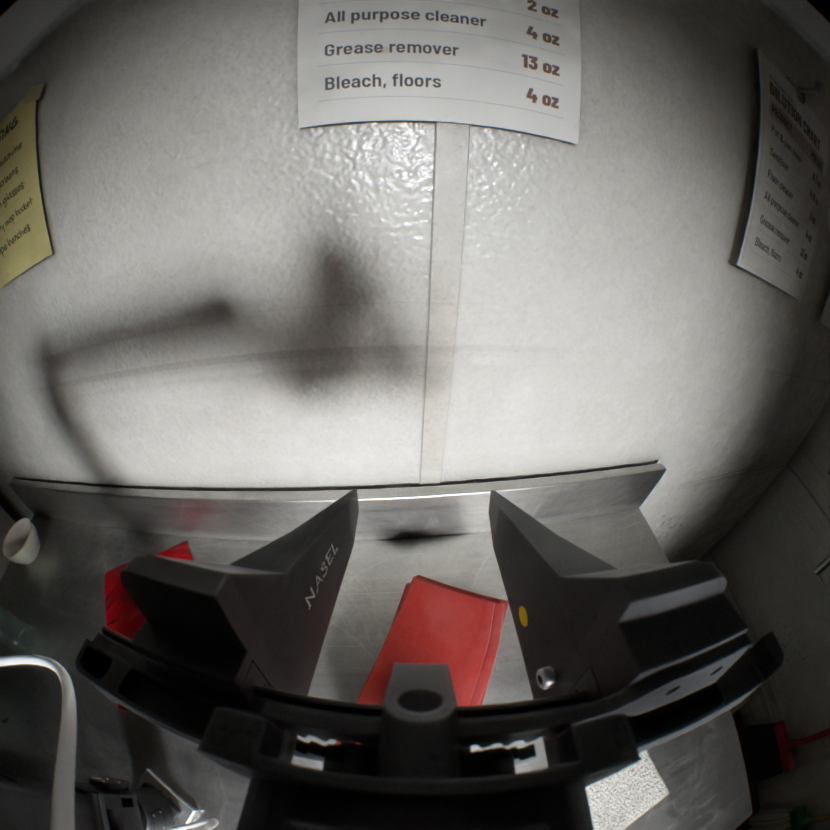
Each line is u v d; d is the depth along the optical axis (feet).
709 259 0.778
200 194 0.602
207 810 0.458
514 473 1.394
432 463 1.288
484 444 1.261
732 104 0.364
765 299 0.859
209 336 0.868
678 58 0.321
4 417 0.871
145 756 0.546
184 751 0.629
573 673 0.177
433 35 0.394
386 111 0.531
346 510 0.350
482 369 1.041
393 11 0.340
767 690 1.392
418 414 1.138
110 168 0.466
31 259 0.513
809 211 0.486
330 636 1.119
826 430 1.440
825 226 0.528
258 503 1.251
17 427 0.929
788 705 0.990
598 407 1.190
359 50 0.414
